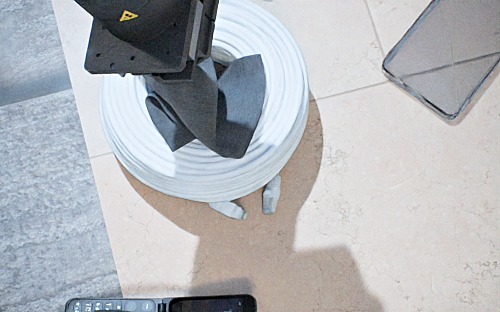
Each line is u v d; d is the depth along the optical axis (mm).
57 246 888
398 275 882
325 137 918
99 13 681
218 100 887
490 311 873
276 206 899
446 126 922
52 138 917
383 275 882
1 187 903
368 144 917
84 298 866
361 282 880
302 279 880
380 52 943
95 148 914
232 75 895
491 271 883
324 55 942
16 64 938
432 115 925
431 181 907
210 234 891
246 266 883
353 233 892
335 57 941
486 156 914
